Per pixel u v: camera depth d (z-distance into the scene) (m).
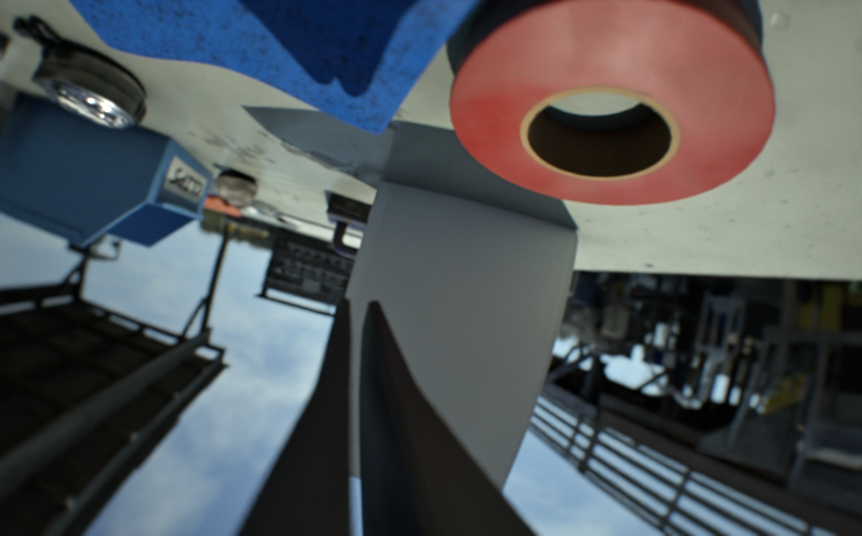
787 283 0.658
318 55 0.051
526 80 0.052
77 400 1.239
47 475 0.704
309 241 3.419
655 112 0.062
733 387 4.418
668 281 2.890
